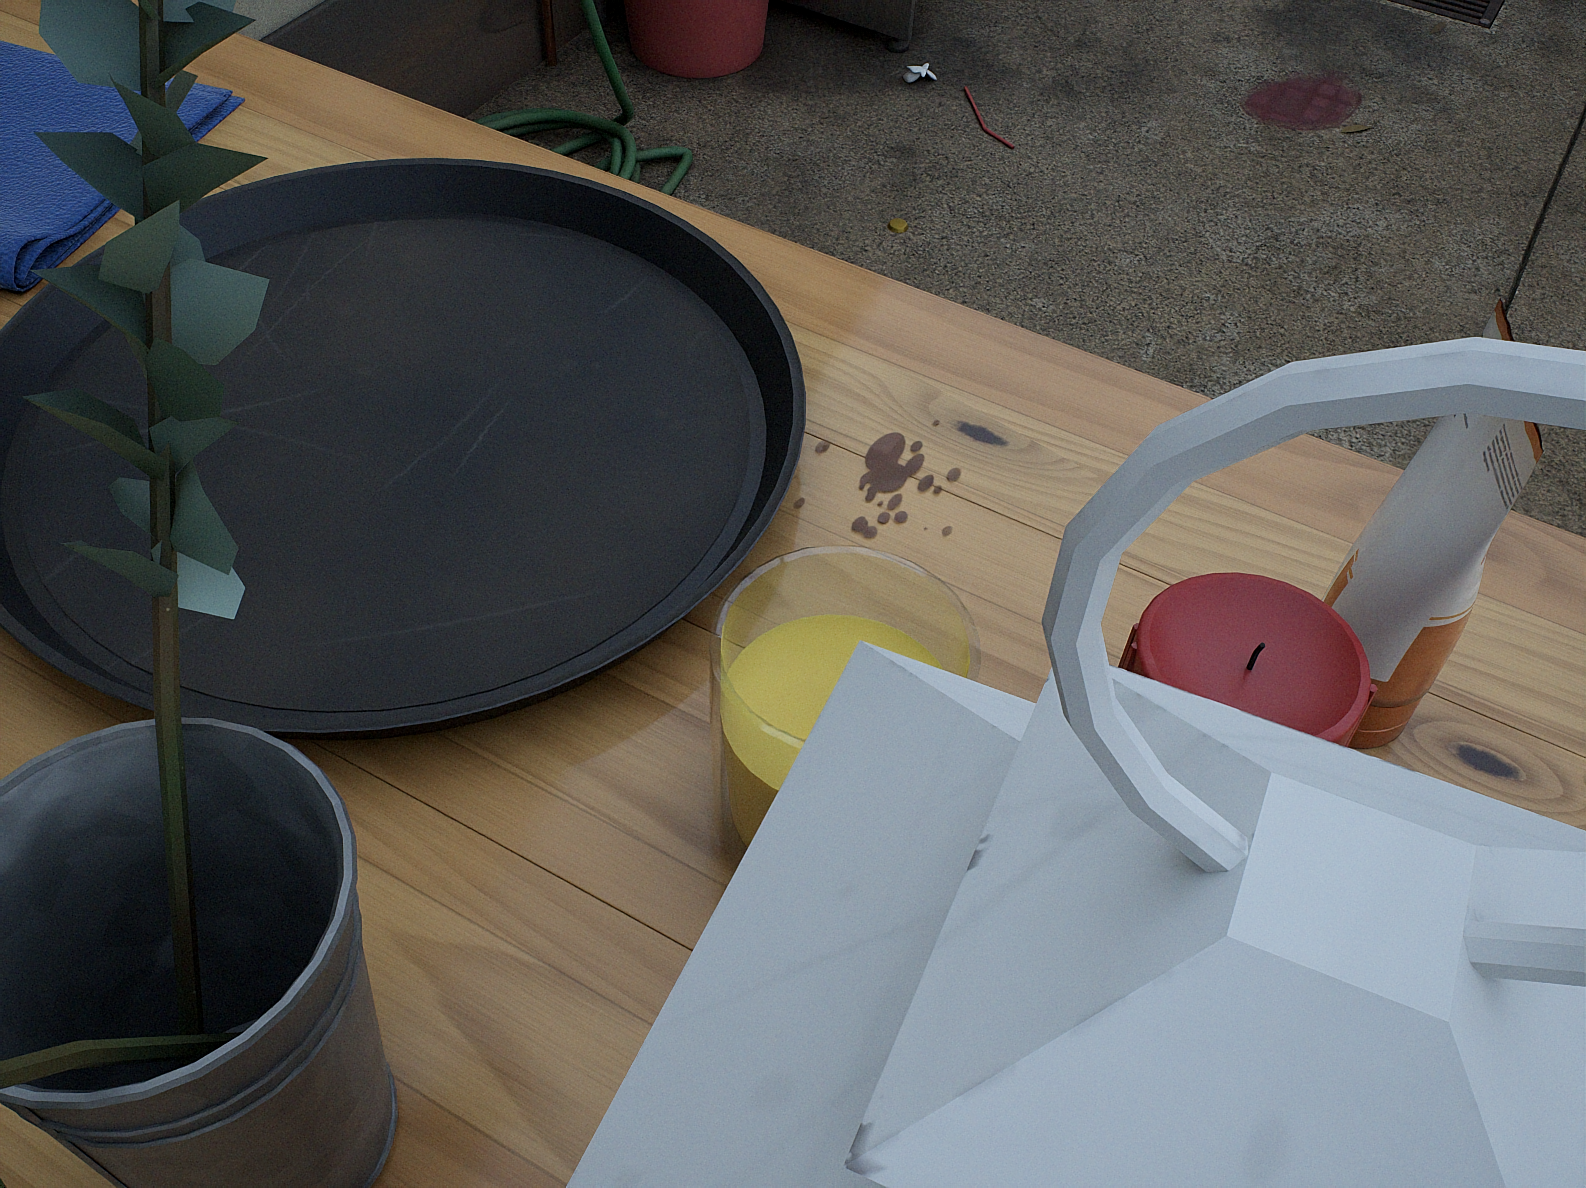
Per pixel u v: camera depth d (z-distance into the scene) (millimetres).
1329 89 2432
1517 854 138
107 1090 265
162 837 339
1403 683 450
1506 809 158
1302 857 131
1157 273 2094
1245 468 560
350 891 293
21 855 315
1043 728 164
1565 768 475
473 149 678
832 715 232
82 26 272
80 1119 278
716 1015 192
